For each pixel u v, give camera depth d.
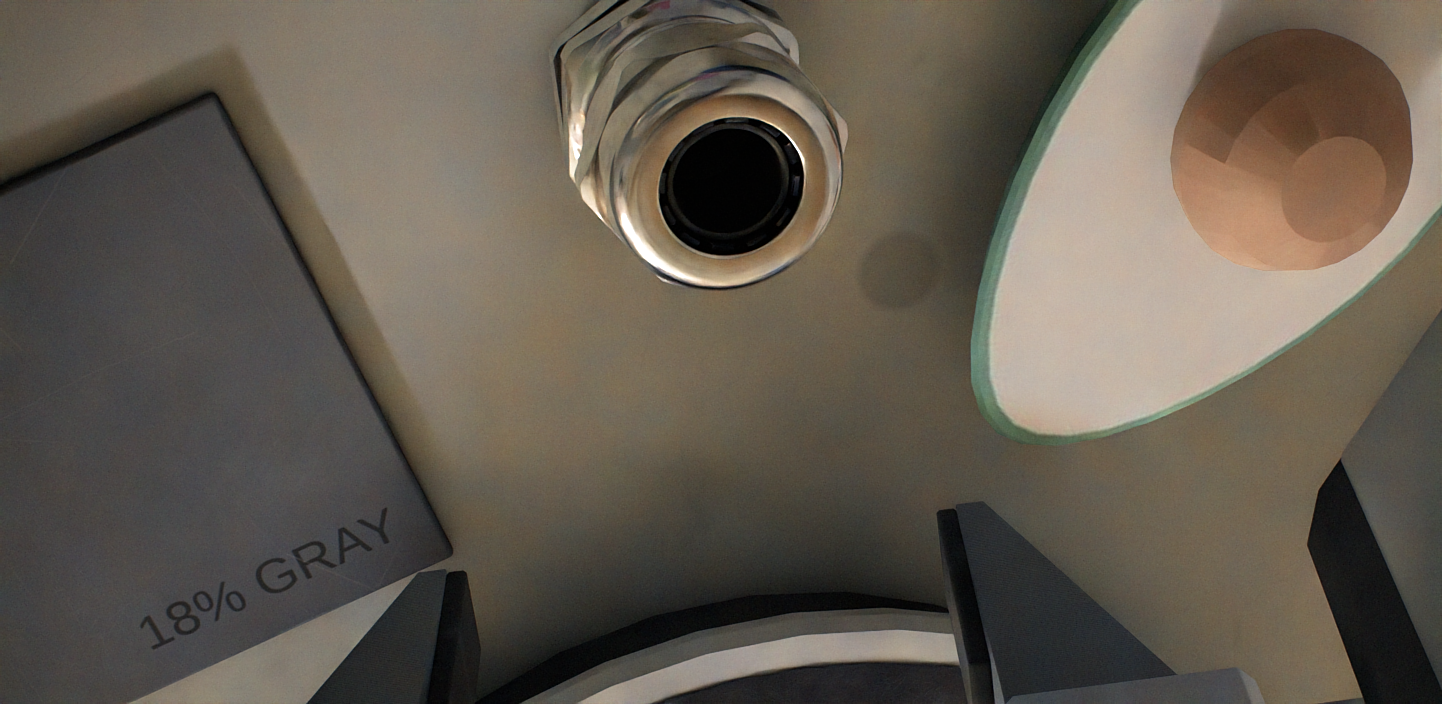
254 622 0.459
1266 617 0.522
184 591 0.453
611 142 0.395
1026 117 0.460
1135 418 0.456
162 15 0.412
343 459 0.450
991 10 0.449
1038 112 0.436
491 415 0.457
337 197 0.433
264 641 0.462
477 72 0.430
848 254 0.462
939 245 0.466
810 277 0.462
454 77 0.429
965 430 0.484
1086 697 0.228
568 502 0.469
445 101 0.430
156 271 0.427
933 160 0.459
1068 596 0.252
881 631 0.448
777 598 0.477
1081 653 0.241
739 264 0.403
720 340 0.463
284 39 0.419
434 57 0.427
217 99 0.418
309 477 0.450
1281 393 0.499
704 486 0.475
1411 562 0.155
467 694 0.264
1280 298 0.454
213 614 0.457
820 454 0.478
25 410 0.431
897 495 0.487
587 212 0.446
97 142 0.417
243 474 0.447
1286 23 0.431
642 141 0.391
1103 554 0.505
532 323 0.452
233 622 0.458
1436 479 0.159
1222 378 0.458
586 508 0.470
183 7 0.412
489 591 0.473
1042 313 0.442
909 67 0.450
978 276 0.471
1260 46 0.422
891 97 0.451
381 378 0.449
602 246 0.449
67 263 0.422
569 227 0.446
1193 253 0.445
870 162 0.455
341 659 0.471
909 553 0.493
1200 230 0.431
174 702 0.466
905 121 0.454
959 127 0.457
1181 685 0.228
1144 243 0.442
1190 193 0.427
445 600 0.269
